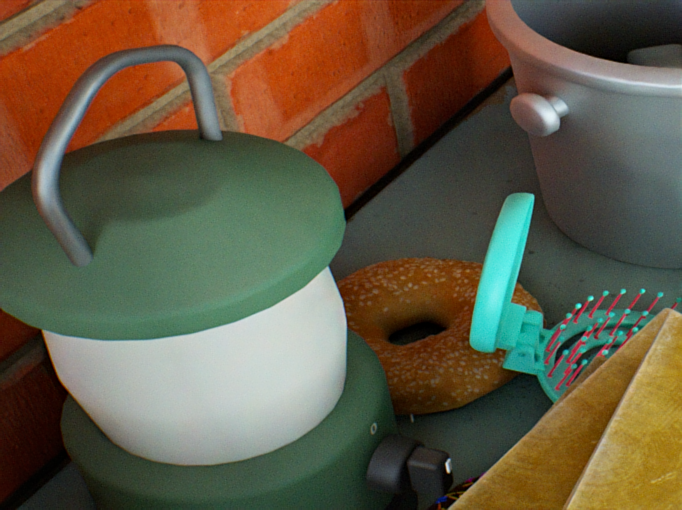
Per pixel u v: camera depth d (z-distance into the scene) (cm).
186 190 38.6
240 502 43.1
